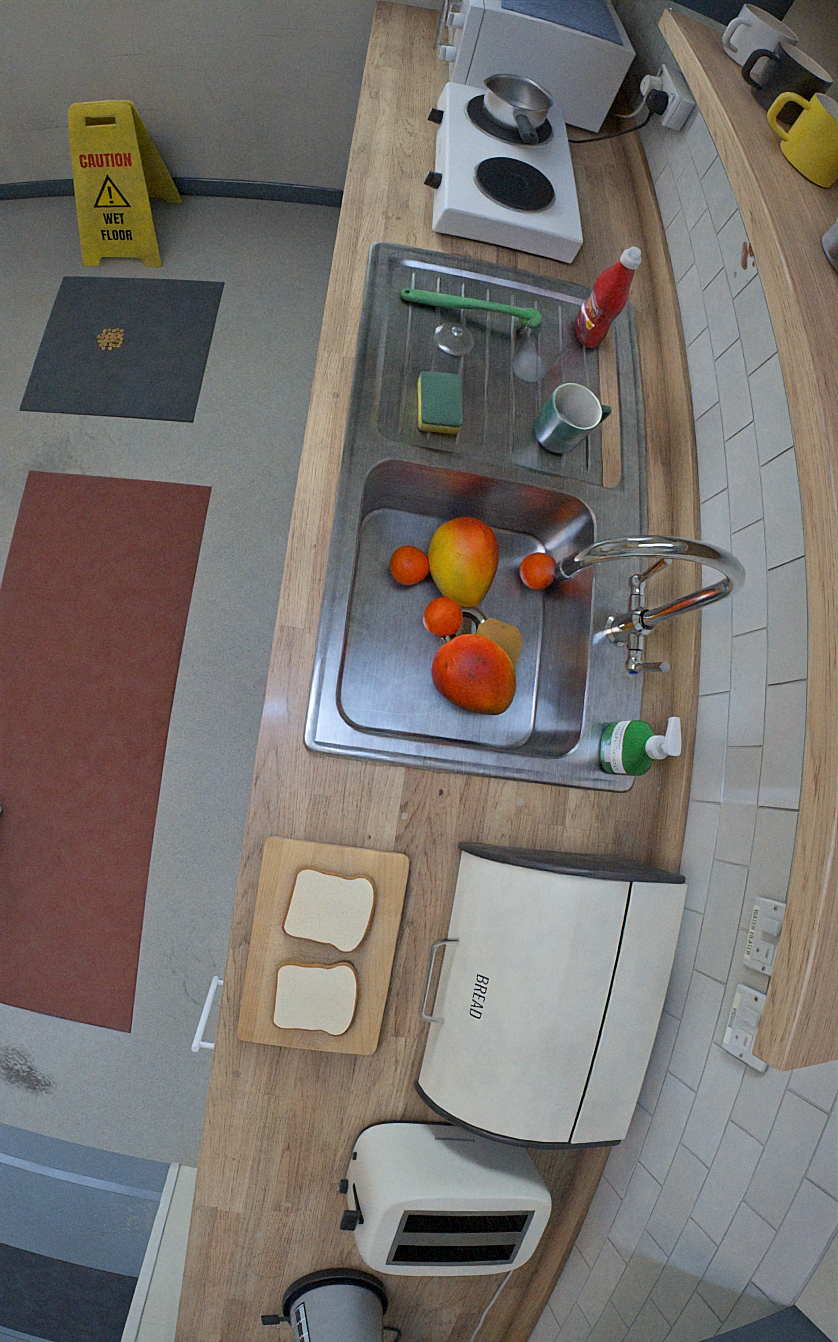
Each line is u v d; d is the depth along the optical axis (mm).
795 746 606
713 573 819
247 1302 779
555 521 1013
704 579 842
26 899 1731
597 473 935
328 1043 817
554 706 989
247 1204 805
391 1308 776
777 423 663
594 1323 577
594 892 692
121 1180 1636
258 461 1878
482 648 960
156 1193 1629
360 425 932
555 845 869
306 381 1910
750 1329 285
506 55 875
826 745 356
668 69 729
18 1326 1531
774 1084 493
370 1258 622
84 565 1836
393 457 927
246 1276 786
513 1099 679
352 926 823
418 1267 619
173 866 1751
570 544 1000
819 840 346
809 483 389
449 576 997
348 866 844
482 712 1000
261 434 1888
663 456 936
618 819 873
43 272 1963
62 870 1741
